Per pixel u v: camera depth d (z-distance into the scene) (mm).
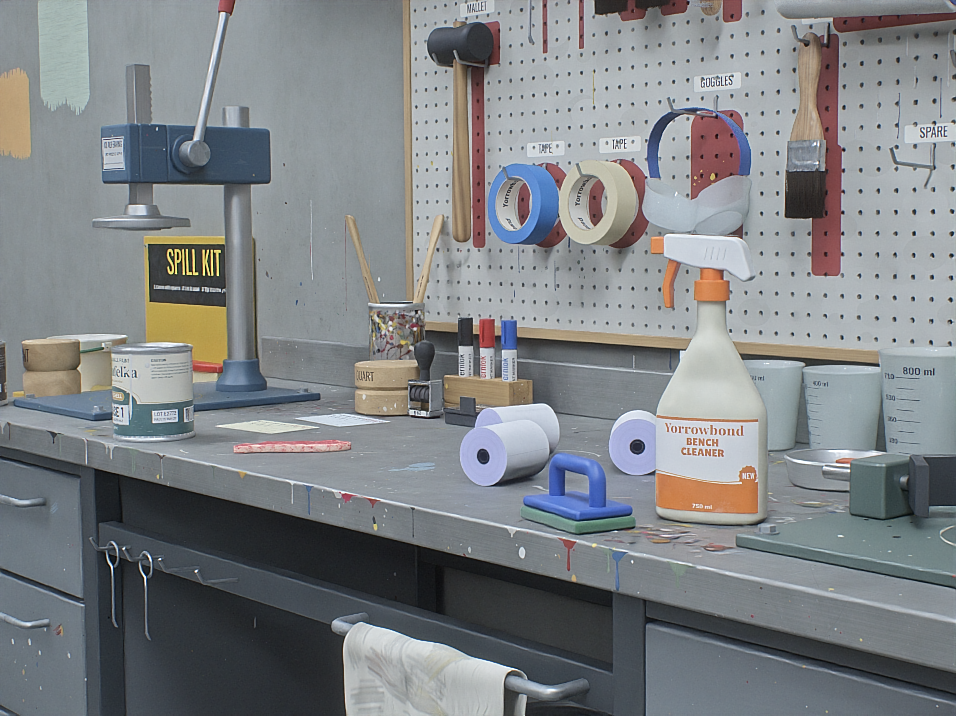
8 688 2453
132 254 3376
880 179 1910
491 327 2391
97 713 2233
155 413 2089
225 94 3058
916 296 1882
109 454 2093
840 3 1836
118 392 2101
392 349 2464
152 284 3286
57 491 2281
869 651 1191
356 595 1761
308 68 2843
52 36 3595
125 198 3384
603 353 2322
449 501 1628
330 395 2646
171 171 2479
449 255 2535
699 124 2121
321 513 1728
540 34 2344
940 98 1841
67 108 3562
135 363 2083
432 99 2543
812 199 1930
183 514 2298
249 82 2992
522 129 2389
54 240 3651
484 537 1522
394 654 1597
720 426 1476
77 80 3516
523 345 2453
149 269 3291
